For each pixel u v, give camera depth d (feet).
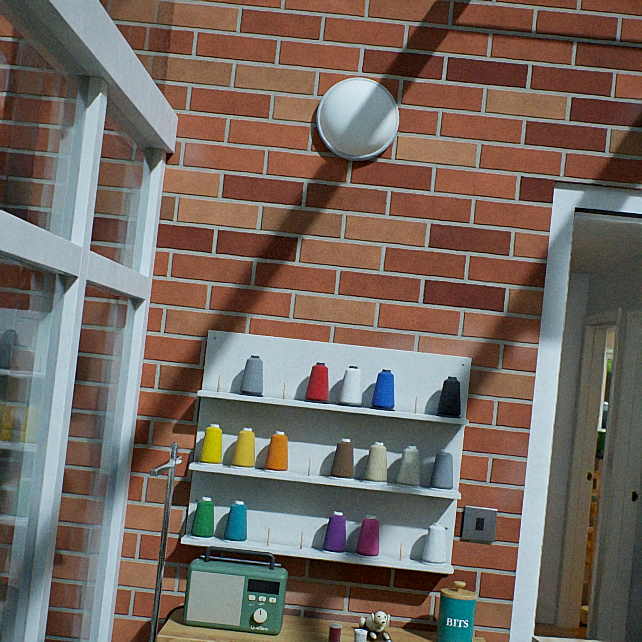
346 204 9.723
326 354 9.639
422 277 9.680
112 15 9.847
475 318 9.653
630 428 20.328
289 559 9.604
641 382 20.326
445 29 9.768
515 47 9.746
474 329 9.649
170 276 9.735
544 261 9.659
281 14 9.810
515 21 9.755
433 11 9.777
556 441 24.391
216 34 9.816
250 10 9.818
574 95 9.715
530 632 9.578
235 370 9.653
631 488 20.248
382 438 9.596
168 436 9.675
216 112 9.787
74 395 9.711
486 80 9.739
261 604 8.760
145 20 9.838
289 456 9.609
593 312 23.746
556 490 24.345
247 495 9.604
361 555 9.343
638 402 20.311
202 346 9.702
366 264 9.697
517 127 9.715
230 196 9.752
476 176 9.706
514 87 9.731
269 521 9.590
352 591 9.579
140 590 9.624
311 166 9.745
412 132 9.736
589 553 26.112
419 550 9.547
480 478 9.593
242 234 9.735
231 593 8.765
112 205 9.774
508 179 9.698
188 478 9.655
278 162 9.754
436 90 9.747
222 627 8.766
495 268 9.667
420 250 9.690
